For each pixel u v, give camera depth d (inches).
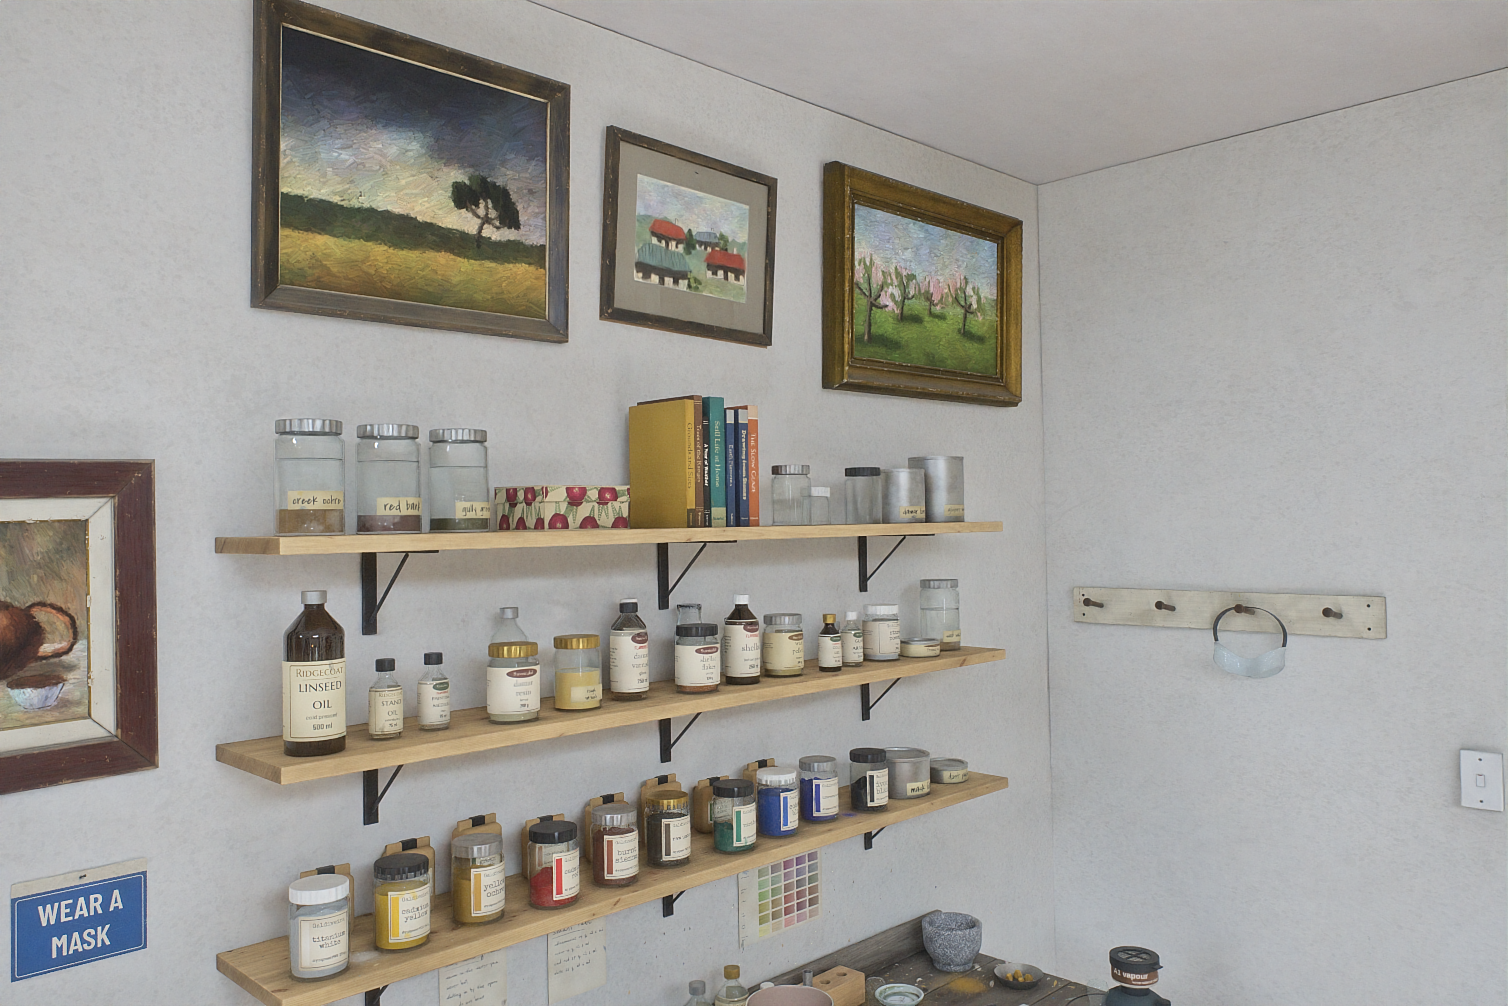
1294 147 102.47
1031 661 117.60
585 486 69.71
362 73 67.07
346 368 66.74
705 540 74.42
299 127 64.47
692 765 84.67
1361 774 98.20
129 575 57.11
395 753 58.82
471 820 69.13
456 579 71.35
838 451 97.28
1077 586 117.47
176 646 59.76
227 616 61.62
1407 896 95.59
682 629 76.01
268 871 62.75
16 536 54.15
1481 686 91.83
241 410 62.45
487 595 72.88
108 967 57.12
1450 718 93.40
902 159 104.93
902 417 103.64
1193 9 79.55
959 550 109.25
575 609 77.65
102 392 57.66
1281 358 103.14
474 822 69.23
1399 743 96.10
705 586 86.07
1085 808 116.67
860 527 85.43
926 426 106.15
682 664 75.79
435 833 69.87
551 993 75.20
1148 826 111.83
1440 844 93.86
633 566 81.27
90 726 56.27
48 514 54.92
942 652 96.89
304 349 65.02
